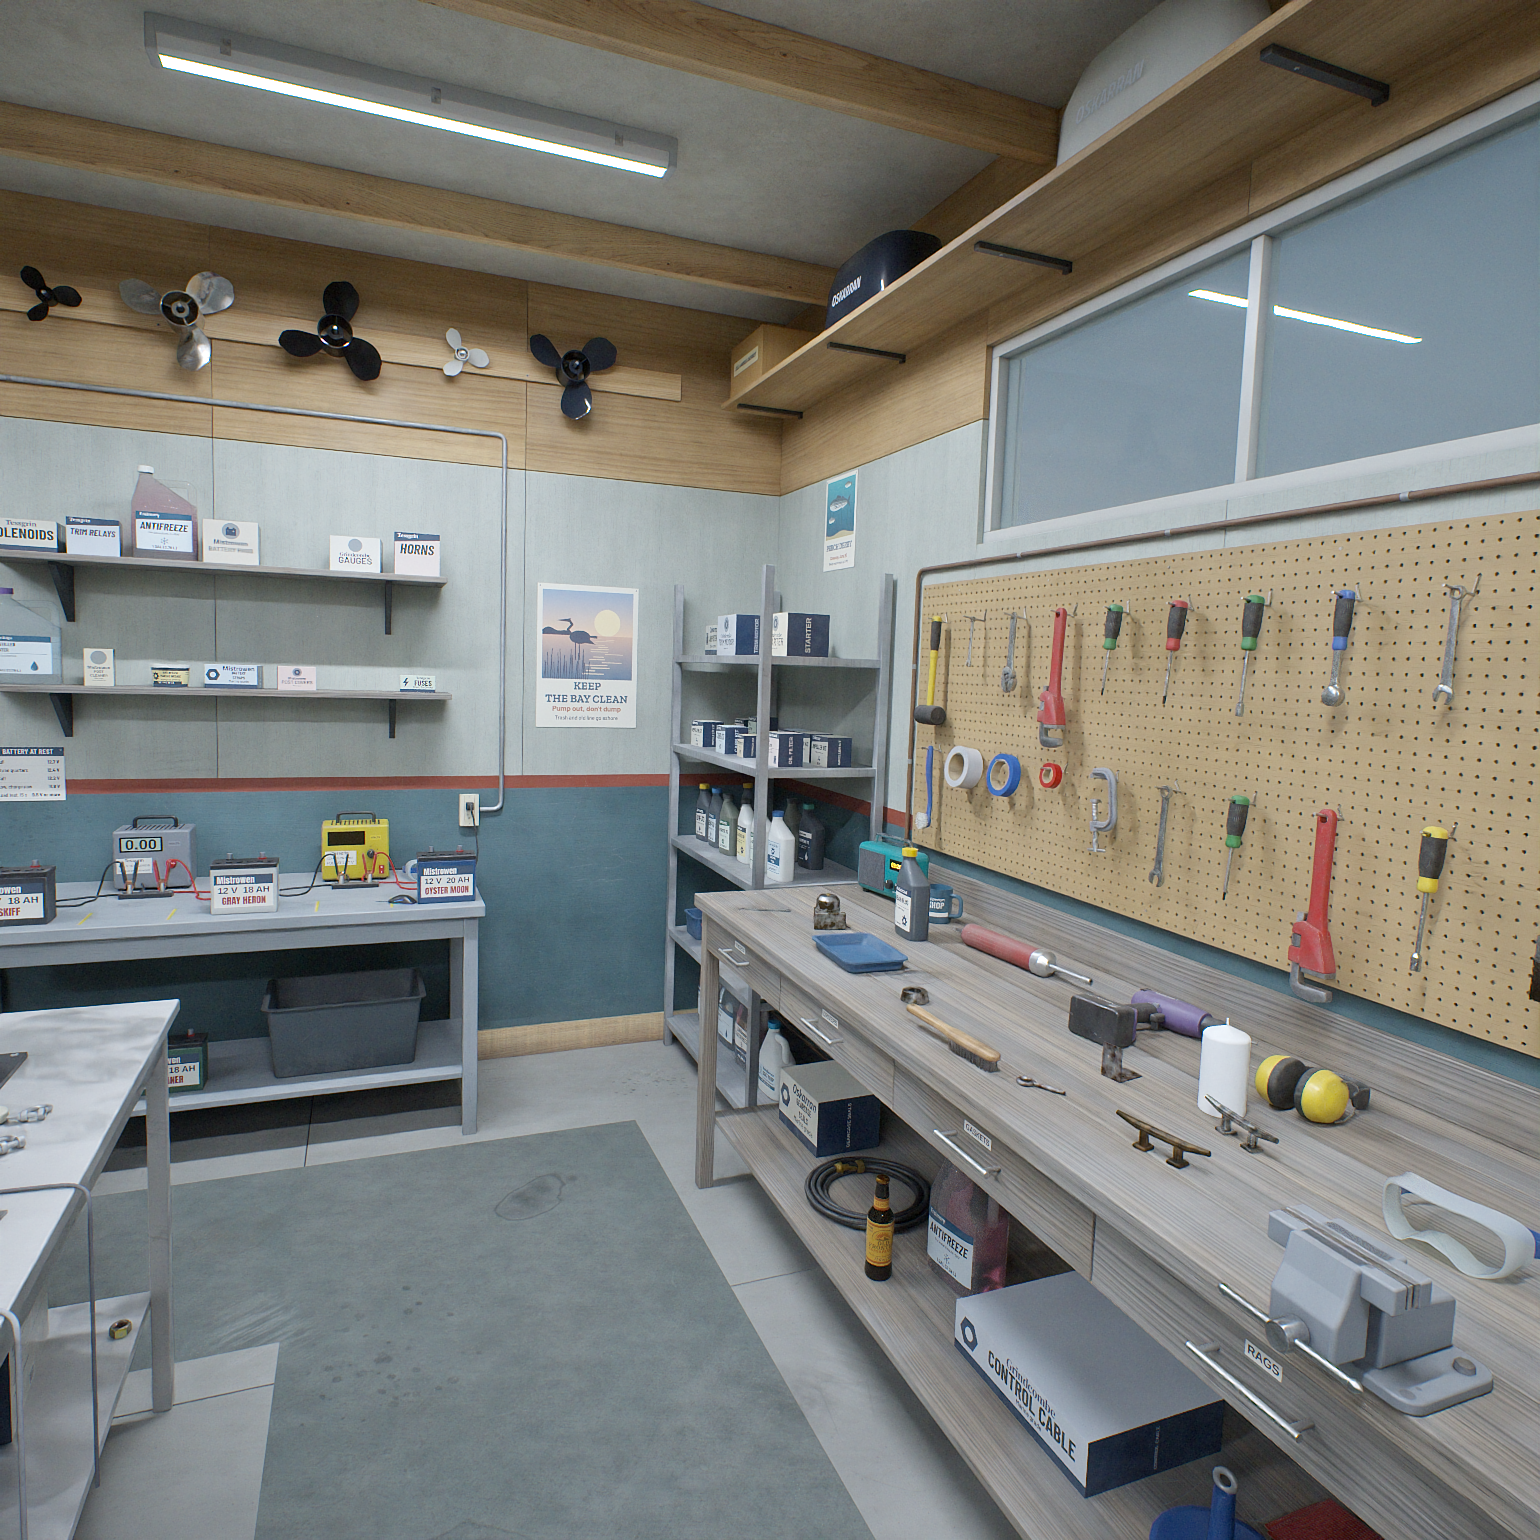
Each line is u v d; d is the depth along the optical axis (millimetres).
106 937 2859
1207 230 2060
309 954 3679
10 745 3279
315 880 3523
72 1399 1767
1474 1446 904
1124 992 2183
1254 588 1928
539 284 3761
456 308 3661
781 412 3943
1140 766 2214
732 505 4124
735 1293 2528
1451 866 1578
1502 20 1519
